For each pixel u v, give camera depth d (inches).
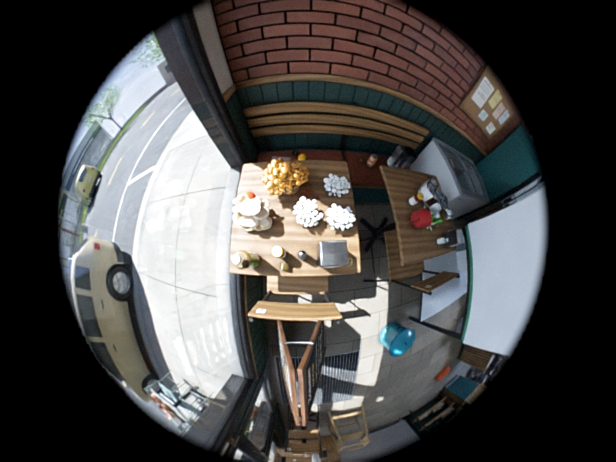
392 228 40.41
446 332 19.52
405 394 23.74
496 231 10.03
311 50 12.74
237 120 25.83
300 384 11.47
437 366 27.43
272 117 30.33
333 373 36.52
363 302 46.00
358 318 44.21
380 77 16.76
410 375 30.16
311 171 27.08
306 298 46.91
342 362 38.30
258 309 19.36
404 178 27.25
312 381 17.14
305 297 47.01
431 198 22.31
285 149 44.54
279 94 24.33
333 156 41.77
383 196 48.38
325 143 42.68
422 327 39.98
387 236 34.81
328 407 27.75
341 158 41.60
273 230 23.85
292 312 19.25
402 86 16.99
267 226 21.93
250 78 18.57
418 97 17.99
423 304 36.10
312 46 11.71
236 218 21.69
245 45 9.54
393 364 35.21
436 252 22.34
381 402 24.83
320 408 27.67
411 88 16.35
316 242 23.31
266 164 27.68
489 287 9.58
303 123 34.38
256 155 43.77
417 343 37.40
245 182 26.52
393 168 27.93
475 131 15.19
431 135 29.08
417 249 22.69
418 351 35.54
